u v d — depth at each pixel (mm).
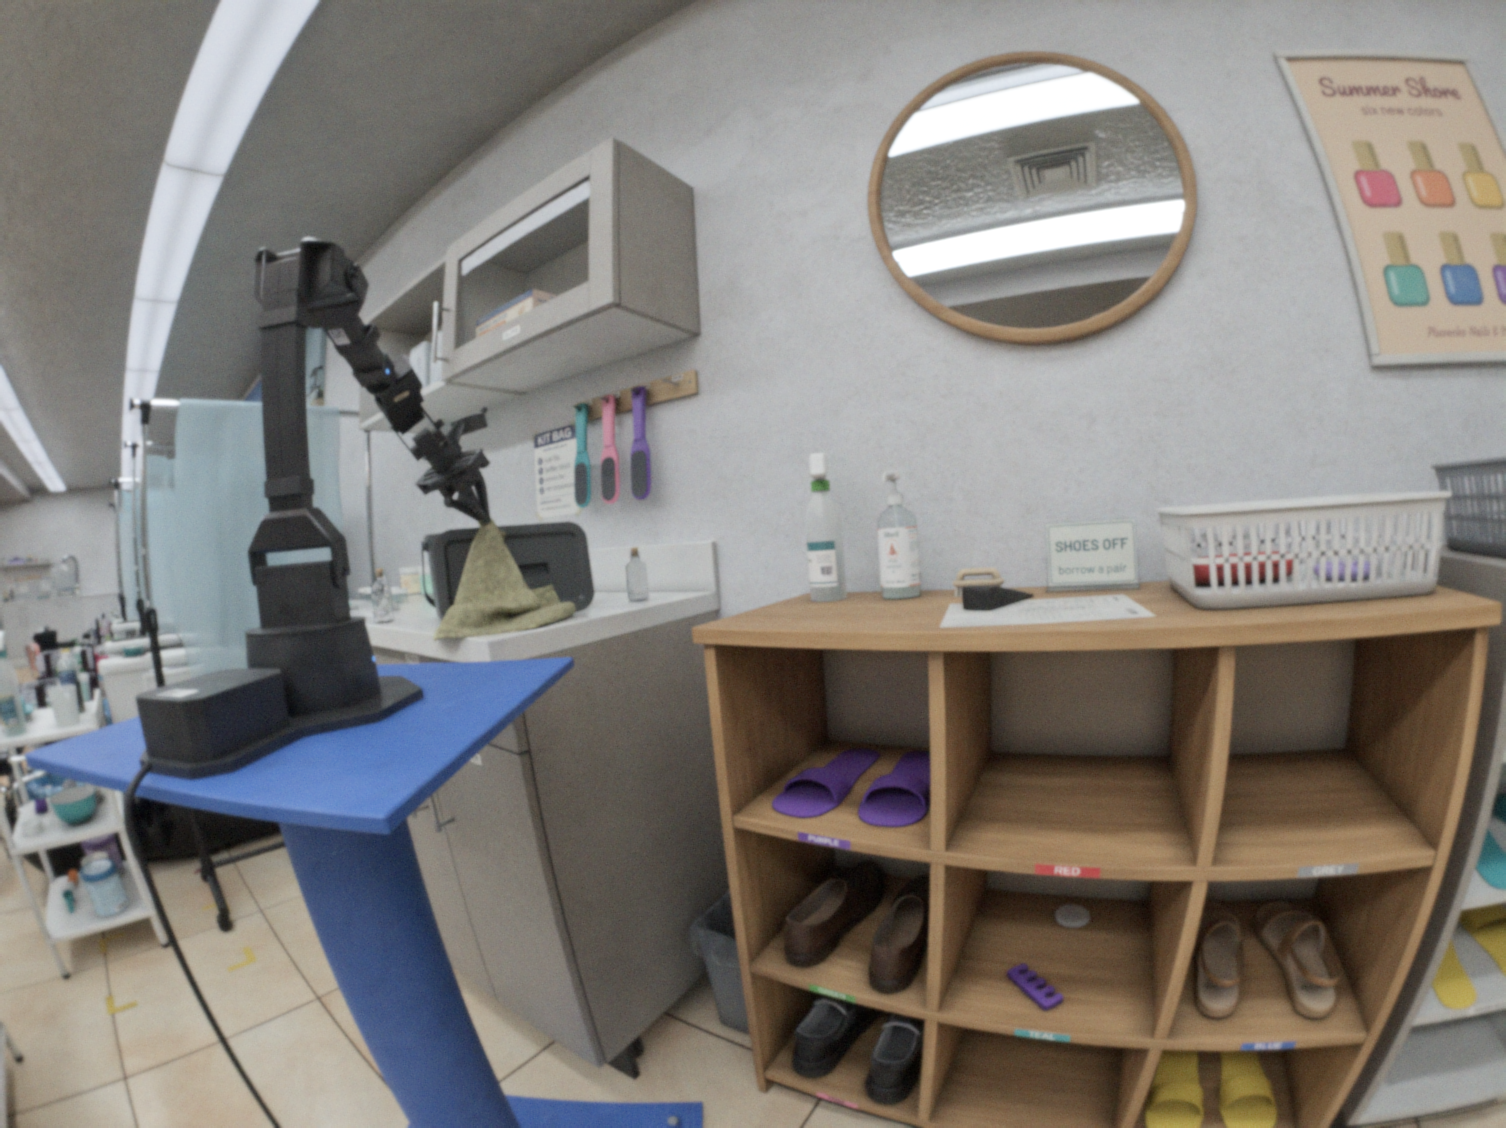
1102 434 816
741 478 1147
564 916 763
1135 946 661
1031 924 779
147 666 1207
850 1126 692
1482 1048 269
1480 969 310
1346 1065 341
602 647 897
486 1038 881
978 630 585
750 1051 894
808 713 988
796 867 921
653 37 1218
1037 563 880
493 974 886
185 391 3018
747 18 1075
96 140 811
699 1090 793
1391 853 360
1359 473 609
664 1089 793
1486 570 360
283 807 249
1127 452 799
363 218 1838
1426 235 490
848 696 1028
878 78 941
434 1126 398
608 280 956
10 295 1147
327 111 1207
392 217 1894
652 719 984
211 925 1010
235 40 765
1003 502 902
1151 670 770
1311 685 639
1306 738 640
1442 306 495
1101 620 556
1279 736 663
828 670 1045
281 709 361
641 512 1282
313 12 837
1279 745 663
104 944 744
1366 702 552
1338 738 611
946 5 853
